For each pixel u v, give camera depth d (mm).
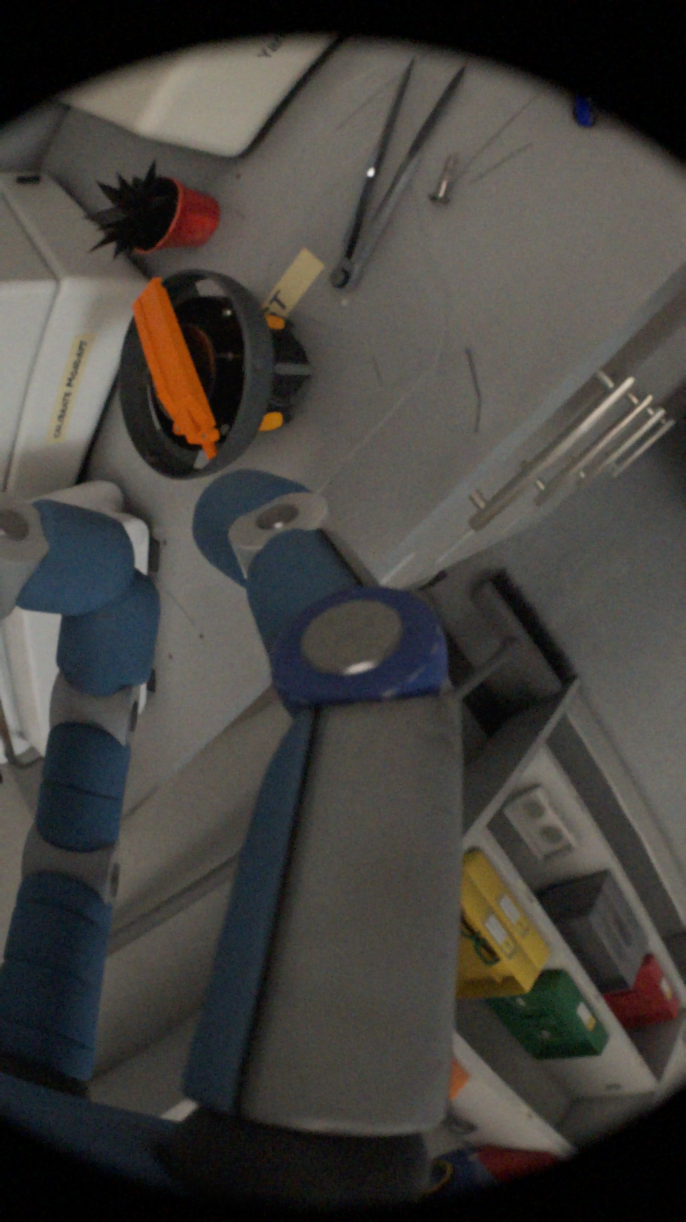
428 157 167
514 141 140
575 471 381
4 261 221
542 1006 700
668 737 984
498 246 170
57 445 361
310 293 236
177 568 375
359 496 259
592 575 1020
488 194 161
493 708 1251
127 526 351
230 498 90
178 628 397
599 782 1128
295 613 62
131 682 100
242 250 251
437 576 1022
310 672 52
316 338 243
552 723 945
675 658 936
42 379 294
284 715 931
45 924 72
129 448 374
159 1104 332
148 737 494
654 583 930
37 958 67
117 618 96
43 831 87
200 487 333
